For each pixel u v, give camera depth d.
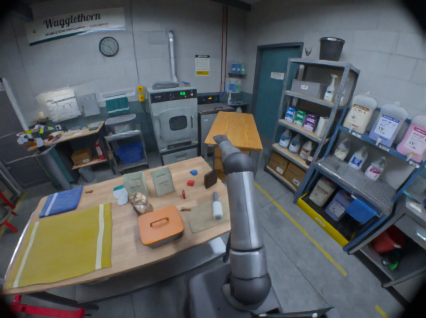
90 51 1.546
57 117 1.730
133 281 0.815
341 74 1.256
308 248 1.249
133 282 0.809
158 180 0.804
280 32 1.756
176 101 1.904
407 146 0.687
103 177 2.211
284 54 1.941
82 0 1.116
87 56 1.560
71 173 1.904
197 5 1.802
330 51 1.065
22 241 0.460
